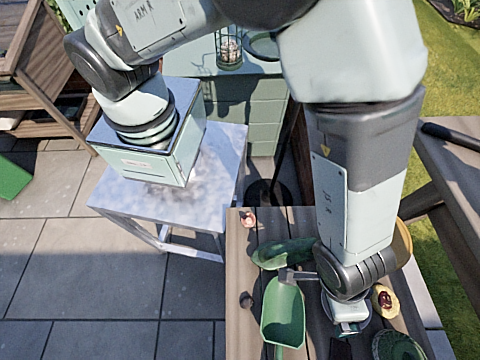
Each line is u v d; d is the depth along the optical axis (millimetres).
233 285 492
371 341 419
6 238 1409
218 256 1173
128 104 407
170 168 509
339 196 185
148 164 508
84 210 1493
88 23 275
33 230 1431
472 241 221
